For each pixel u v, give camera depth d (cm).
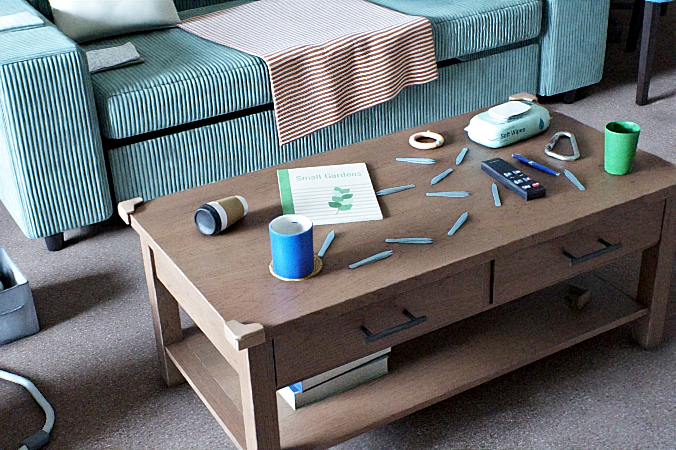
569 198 204.9
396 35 308.1
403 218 200.0
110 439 212.0
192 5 359.7
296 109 300.4
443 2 335.4
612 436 206.6
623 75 393.2
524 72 349.0
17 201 271.9
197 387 207.5
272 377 175.2
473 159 223.6
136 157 284.9
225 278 182.1
